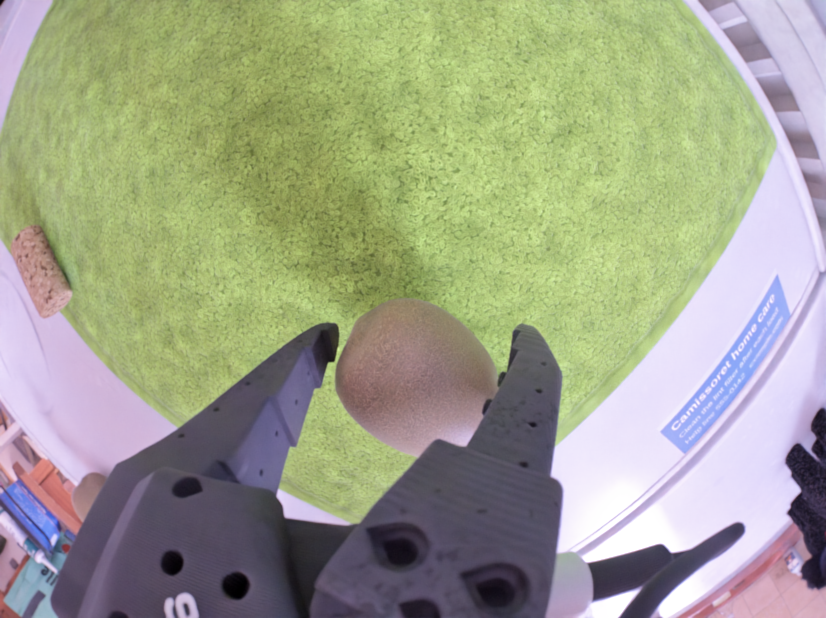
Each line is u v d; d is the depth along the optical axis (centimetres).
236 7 7.5
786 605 35.9
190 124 9.1
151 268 11.0
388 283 11.4
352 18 8.0
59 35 5.9
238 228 10.6
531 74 8.8
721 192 9.8
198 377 12.9
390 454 14.2
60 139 8.4
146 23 7.1
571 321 11.9
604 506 17.0
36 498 44.2
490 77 8.9
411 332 8.1
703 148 9.2
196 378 12.9
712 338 12.7
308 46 8.4
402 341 7.9
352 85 9.0
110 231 10.4
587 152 9.7
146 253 10.8
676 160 9.5
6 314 12.2
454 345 8.4
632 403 13.9
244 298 11.6
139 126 8.9
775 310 12.1
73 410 14.9
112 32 6.8
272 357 7.9
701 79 8.0
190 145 9.4
